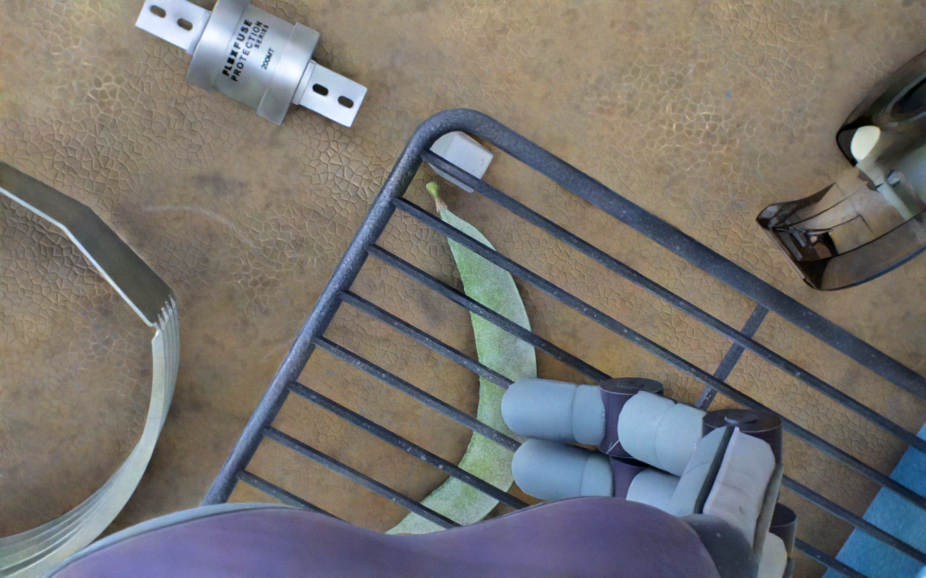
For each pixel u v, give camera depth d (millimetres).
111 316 392
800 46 397
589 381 414
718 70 395
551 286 341
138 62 375
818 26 396
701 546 181
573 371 413
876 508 419
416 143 329
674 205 404
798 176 406
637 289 409
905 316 421
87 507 388
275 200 389
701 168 402
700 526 187
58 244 385
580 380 414
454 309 403
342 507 414
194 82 358
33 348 391
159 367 353
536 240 401
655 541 176
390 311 401
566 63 390
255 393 402
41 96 374
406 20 381
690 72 395
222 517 155
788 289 414
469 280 394
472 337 406
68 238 385
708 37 393
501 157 394
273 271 394
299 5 377
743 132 401
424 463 414
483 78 388
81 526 370
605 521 175
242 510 157
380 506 416
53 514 404
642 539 175
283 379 339
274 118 362
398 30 382
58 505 403
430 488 416
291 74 352
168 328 369
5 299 387
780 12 393
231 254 391
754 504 210
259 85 354
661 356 349
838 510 366
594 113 394
